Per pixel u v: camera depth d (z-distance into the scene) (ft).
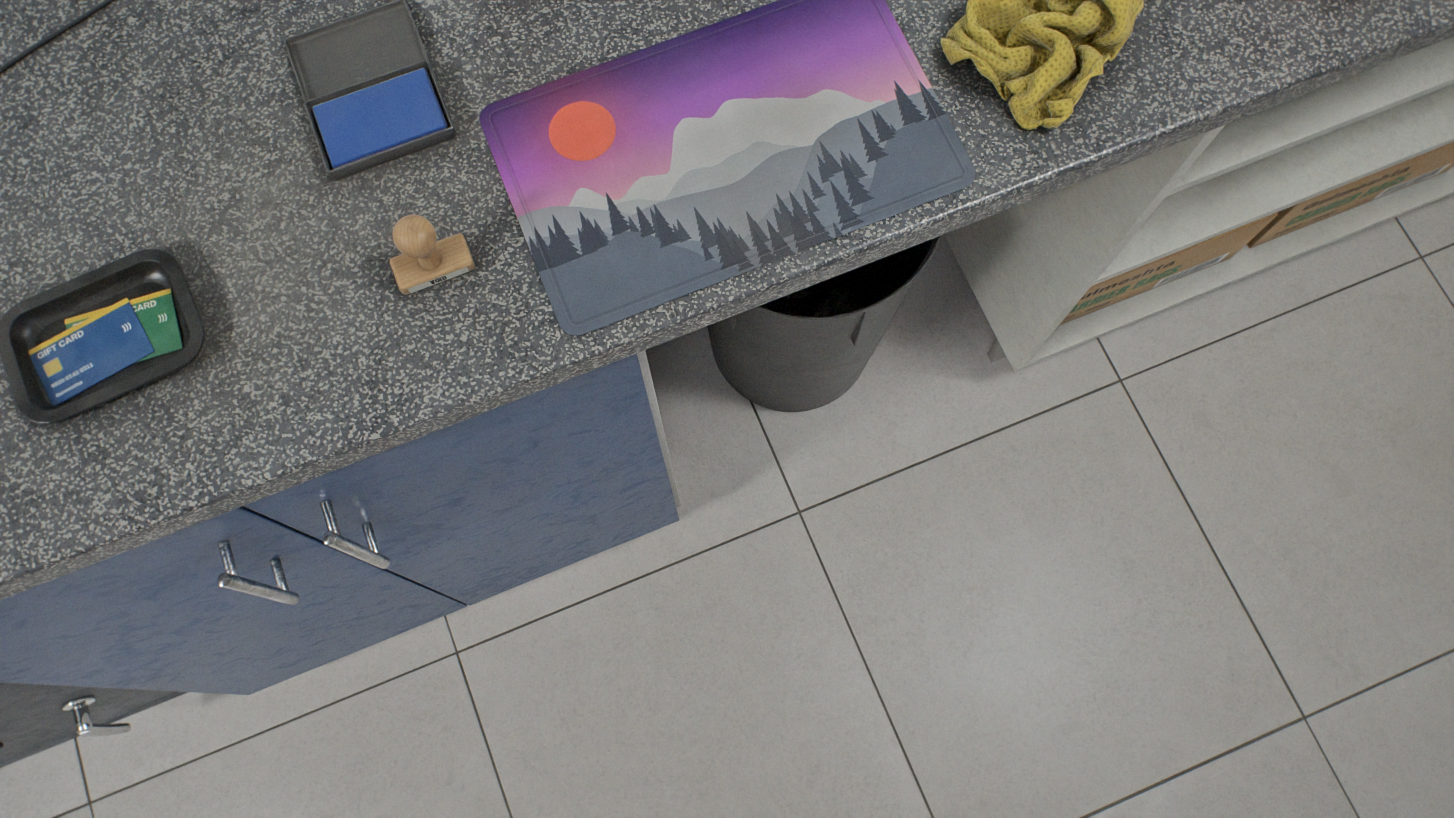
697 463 5.878
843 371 5.303
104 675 3.857
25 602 2.874
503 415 2.998
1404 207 5.843
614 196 2.885
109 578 2.958
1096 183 4.125
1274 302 6.109
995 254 5.312
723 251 2.836
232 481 2.678
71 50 3.041
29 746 5.298
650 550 5.745
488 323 2.790
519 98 2.975
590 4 3.065
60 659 3.470
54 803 5.414
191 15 3.070
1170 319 6.087
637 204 2.878
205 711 5.533
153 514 2.657
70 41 3.050
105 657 3.651
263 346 2.779
